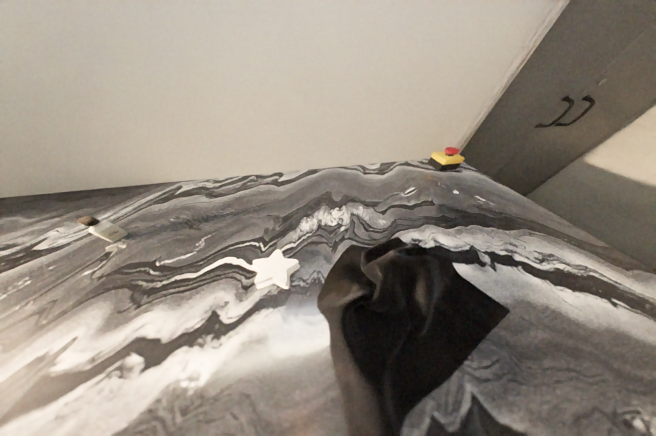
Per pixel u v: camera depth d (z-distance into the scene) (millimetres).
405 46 402
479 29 404
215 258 361
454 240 405
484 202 508
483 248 390
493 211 480
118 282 322
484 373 240
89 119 391
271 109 448
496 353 256
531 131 749
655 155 806
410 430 203
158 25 307
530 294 319
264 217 448
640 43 541
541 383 234
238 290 315
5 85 326
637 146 843
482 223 446
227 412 211
